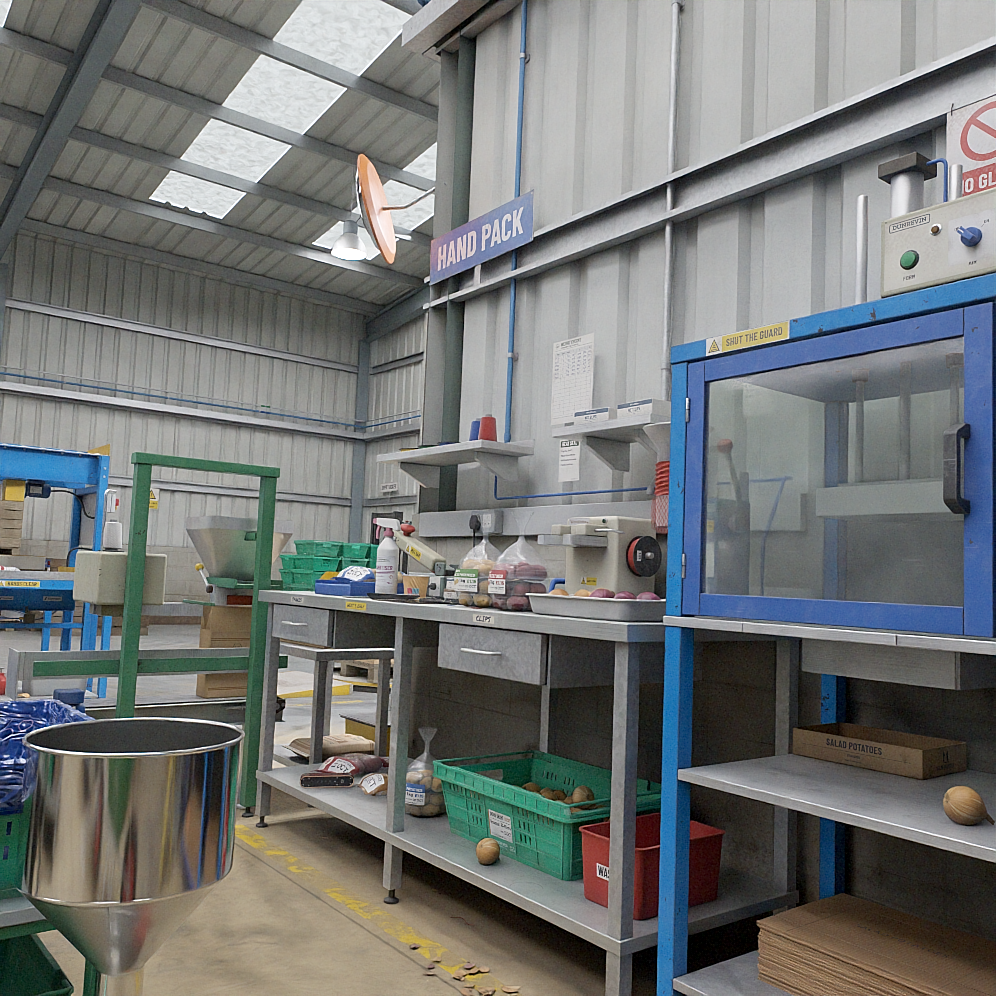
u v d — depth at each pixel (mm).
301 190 12363
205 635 3694
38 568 5832
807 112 2601
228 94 10270
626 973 1941
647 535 2717
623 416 2758
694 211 2861
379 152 11506
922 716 2143
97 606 3437
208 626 3687
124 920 1123
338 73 9832
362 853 3113
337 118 10771
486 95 3879
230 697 3711
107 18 8283
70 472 5534
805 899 2343
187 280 14852
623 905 1944
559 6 3535
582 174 3385
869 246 2414
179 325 14716
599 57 3326
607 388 3153
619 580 2640
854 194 2462
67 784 1111
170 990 2068
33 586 4874
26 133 10908
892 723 2199
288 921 2492
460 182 3943
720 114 2854
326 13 9093
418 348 15562
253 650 3544
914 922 1919
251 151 11458
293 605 3275
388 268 14862
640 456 3004
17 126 10817
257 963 2223
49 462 5466
